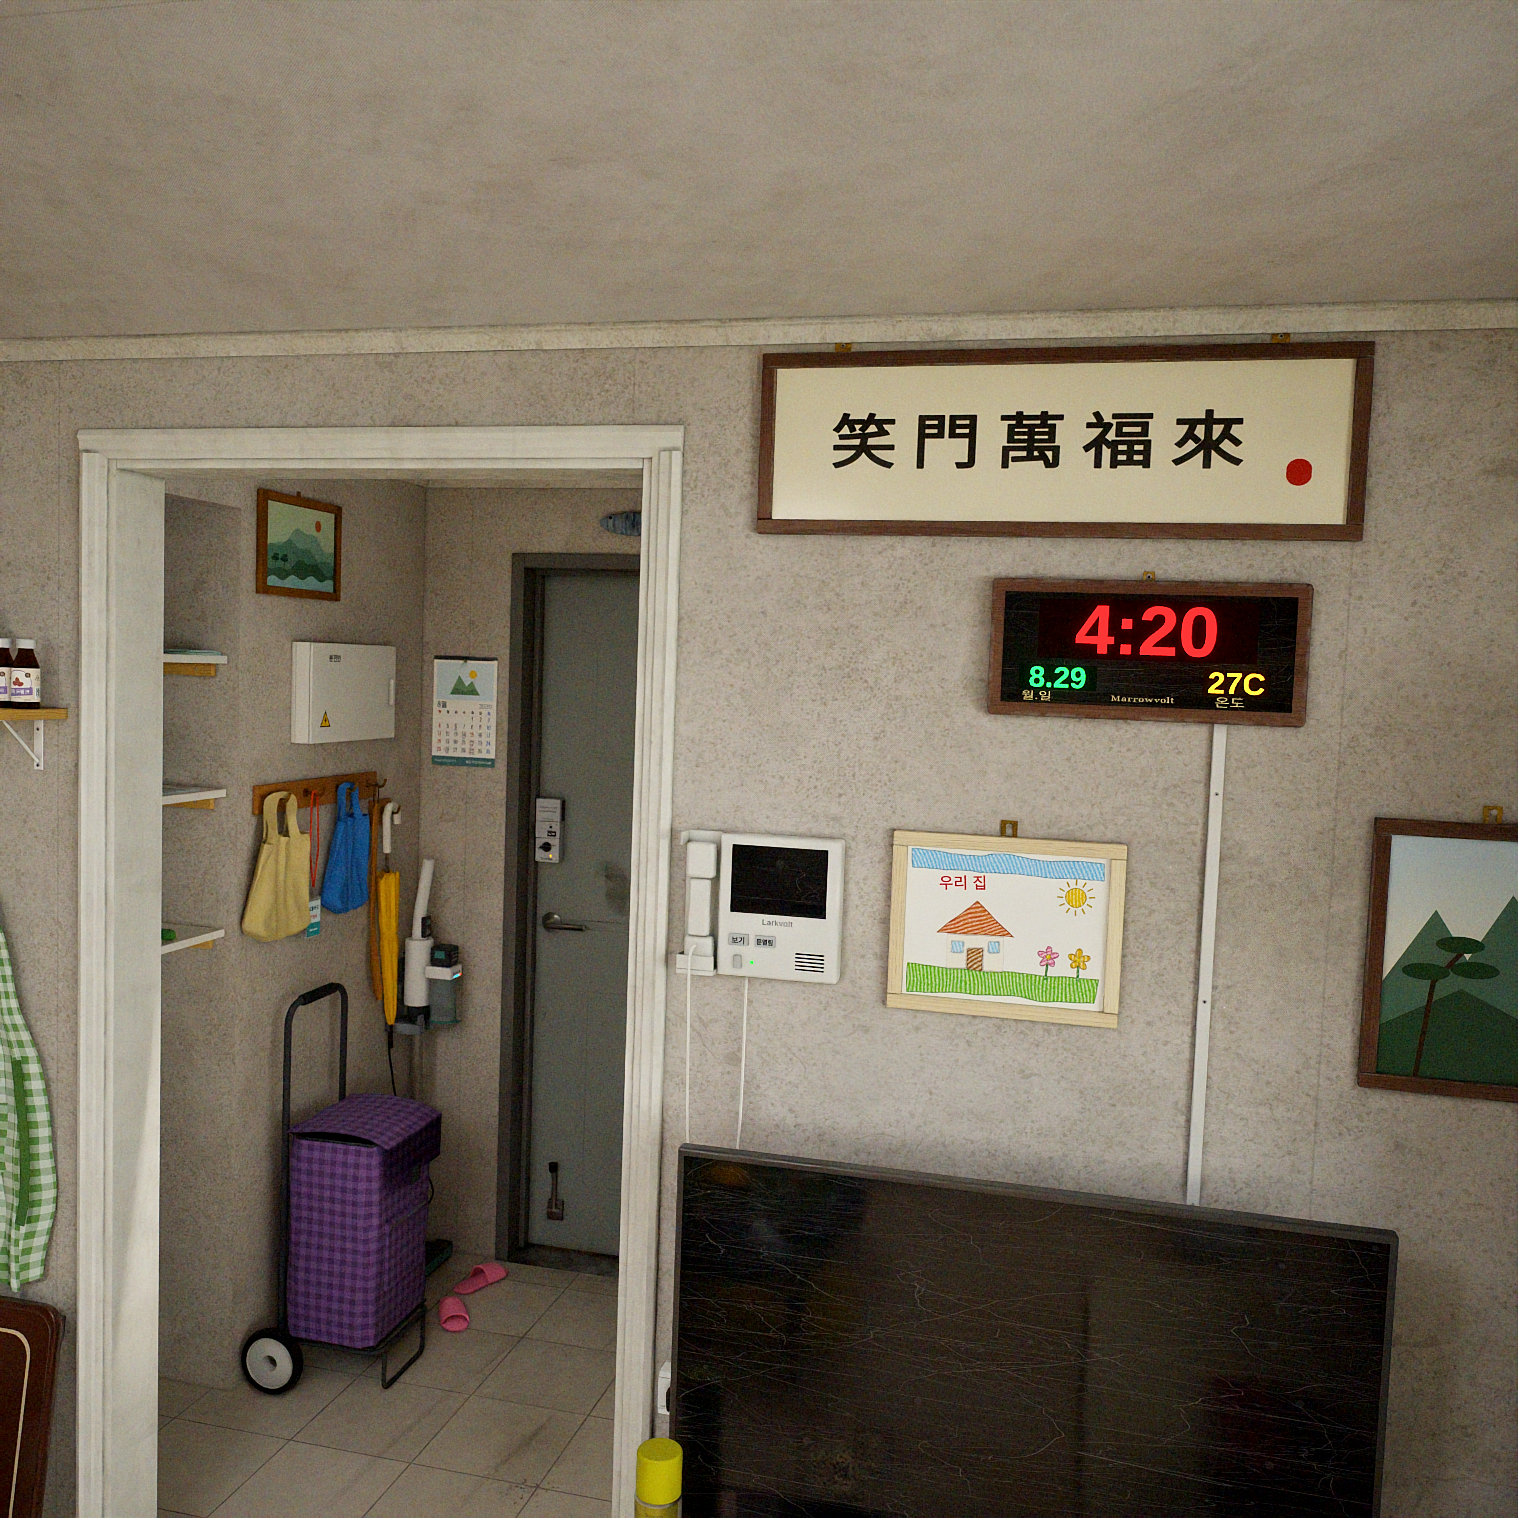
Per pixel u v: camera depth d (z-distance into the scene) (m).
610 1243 4.108
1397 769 1.910
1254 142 1.332
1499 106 1.230
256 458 2.309
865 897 2.103
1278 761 1.948
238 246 1.797
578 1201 4.125
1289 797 1.947
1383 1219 1.947
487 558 3.969
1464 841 1.885
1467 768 1.889
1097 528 1.971
